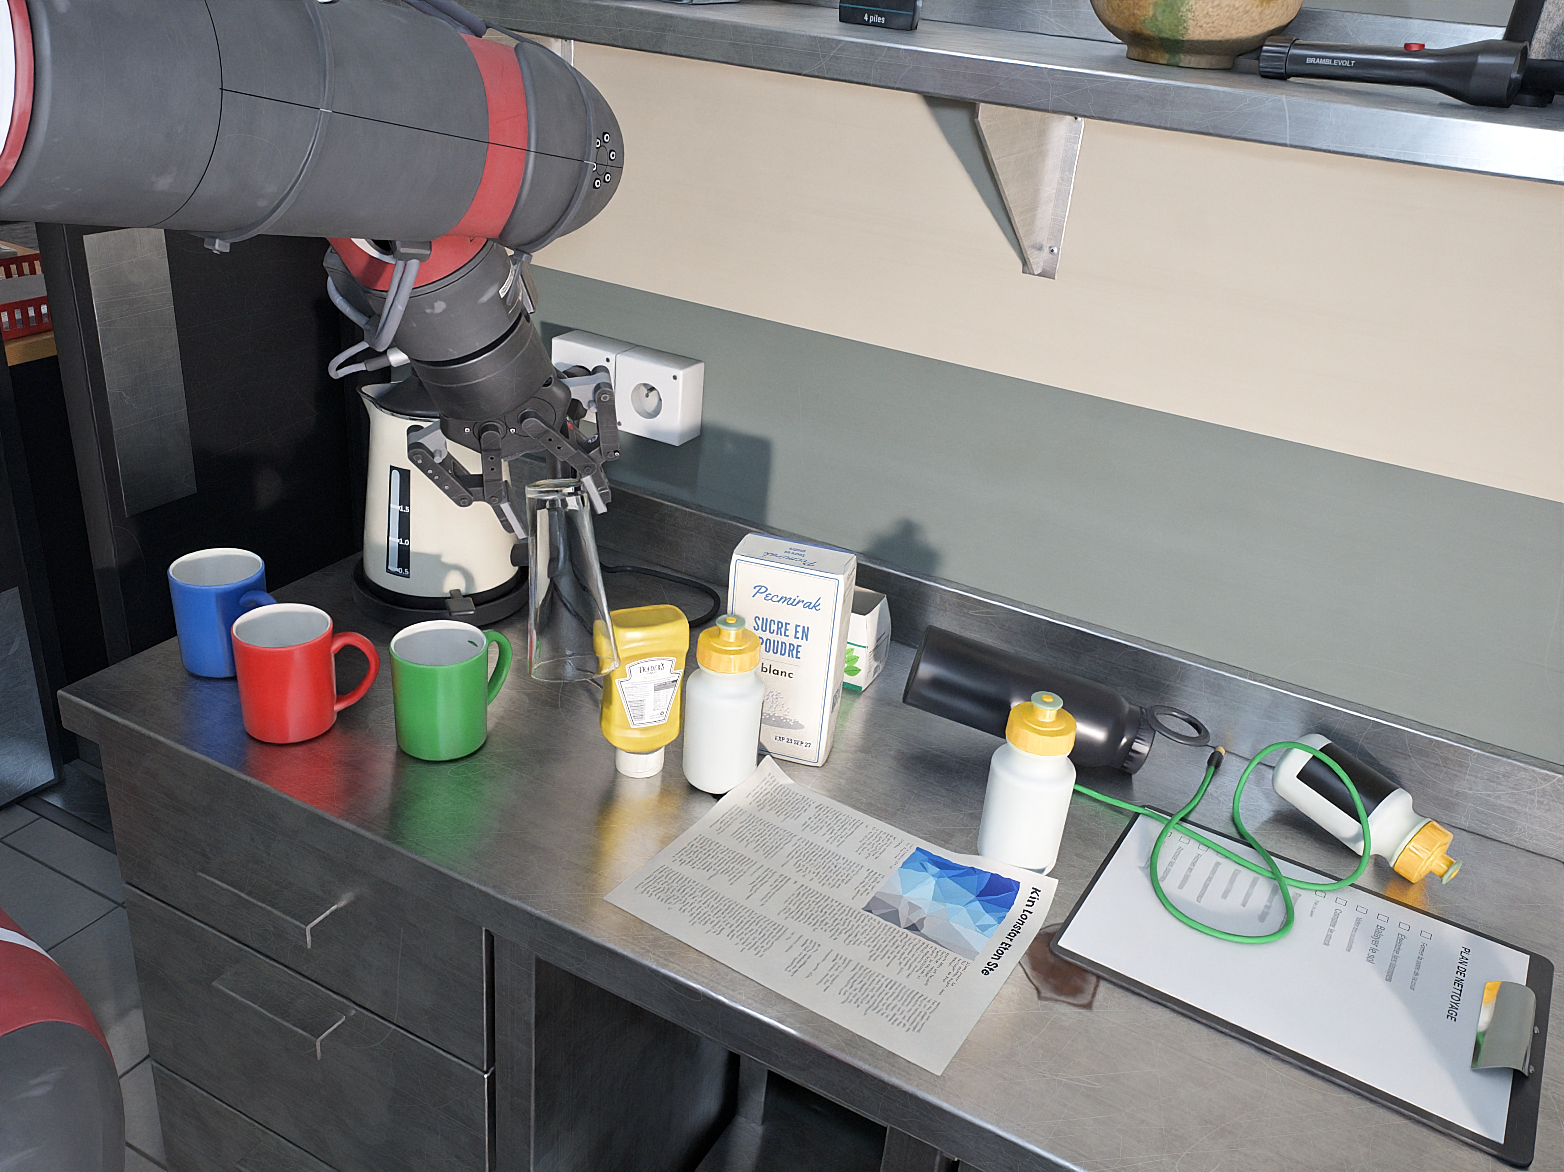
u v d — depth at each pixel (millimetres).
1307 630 1189
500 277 747
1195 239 1116
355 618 1332
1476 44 820
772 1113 1704
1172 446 1187
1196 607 1231
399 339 755
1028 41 1029
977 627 1328
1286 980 971
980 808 1135
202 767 1111
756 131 1269
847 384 1320
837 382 1325
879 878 1040
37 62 378
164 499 1480
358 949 1151
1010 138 1014
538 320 1475
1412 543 1121
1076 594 1284
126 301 1371
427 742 1115
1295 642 1199
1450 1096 887
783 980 932
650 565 1495
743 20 975
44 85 379
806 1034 890
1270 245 1090
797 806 1114
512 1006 1069
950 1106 848
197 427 1493
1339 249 1067
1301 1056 908
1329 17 1009
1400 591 1139
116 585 1464
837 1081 885
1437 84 837
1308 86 871
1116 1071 886
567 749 1160
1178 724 1262
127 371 1395
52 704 2485
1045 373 1219
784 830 1083
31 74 377
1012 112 1002
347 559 1445
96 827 2395
